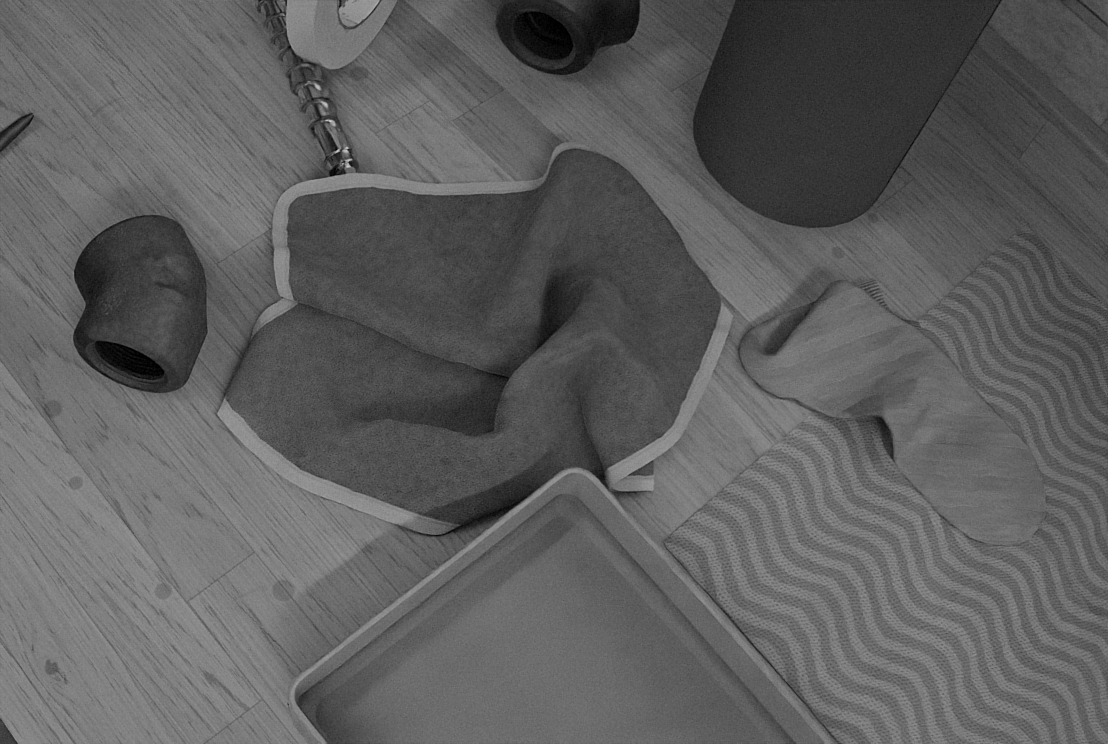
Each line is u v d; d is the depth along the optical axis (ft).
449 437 1.925
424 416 2.056
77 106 2.289
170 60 2.328
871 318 2.084
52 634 1.933
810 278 2.170
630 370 1.969
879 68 1.772
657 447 2.000
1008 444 2.048
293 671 1.916
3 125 2.274
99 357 2.016
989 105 2.225
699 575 1.970
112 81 2.310
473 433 2.042
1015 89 2.142
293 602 1.954
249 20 2.365
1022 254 2.199
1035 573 1.973
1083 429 2.070
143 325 1.898
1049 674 1.913
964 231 2.217
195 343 1.974
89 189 2.220
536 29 2.303
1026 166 2.241
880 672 1.915
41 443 2.044
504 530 1.893
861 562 1.979
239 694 1.903
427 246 2.162
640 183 2.234
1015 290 2.170
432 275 2.138
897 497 2.020
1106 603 1.956
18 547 1.982
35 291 2.145
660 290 2.131
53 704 1.895
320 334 2.099
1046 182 2.221
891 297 2.160
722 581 1.967
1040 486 2.022
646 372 1.976
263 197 2.213
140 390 2.078
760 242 2.194
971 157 2.281
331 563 1.976
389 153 2.249
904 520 2.005
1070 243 2.217
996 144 2.274
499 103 2.294
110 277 1.934
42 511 2.003
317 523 1.999
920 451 2.040
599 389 1.989
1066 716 1.888
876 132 1.925
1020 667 1.917
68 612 1.945
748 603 1.954
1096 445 2.060
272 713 1.893
